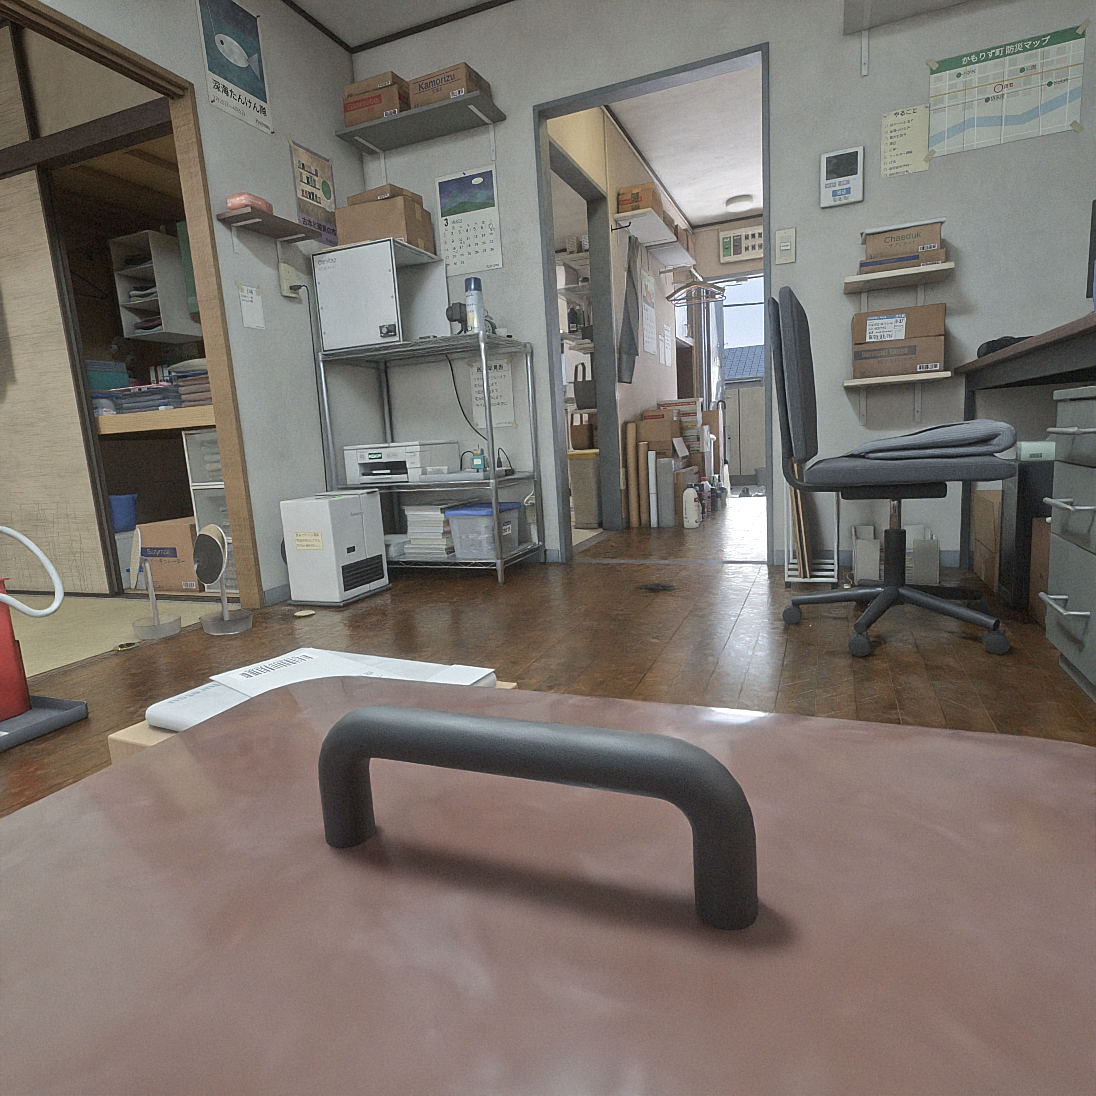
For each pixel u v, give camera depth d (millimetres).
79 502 2980
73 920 144
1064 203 2252
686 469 4286
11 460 3103
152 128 2490
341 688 271
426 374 3239
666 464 4078
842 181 2449
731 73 3532
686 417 4849
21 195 2794
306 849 163
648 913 134
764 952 122
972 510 2491
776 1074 100
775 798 172
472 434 3201
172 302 3189
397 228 2825
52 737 1486
